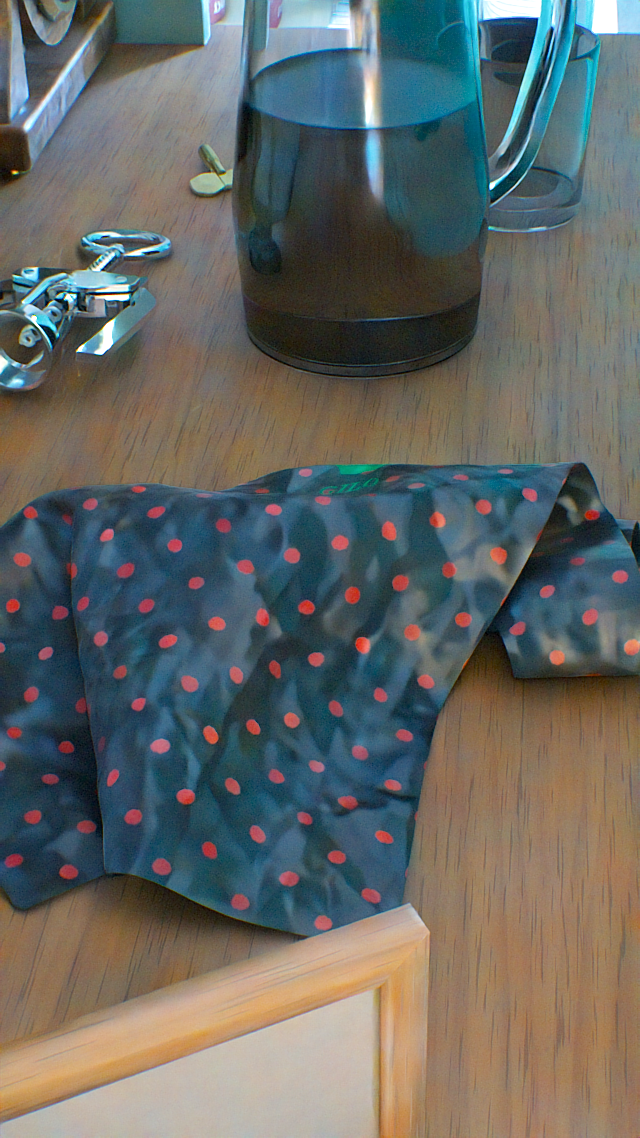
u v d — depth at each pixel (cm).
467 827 56.8
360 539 61.2
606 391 80.1
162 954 52.5
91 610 59.5
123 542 60.5
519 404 79.2
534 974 51.7
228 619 58.5
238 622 58.7
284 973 39.2
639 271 90.2
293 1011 39.6
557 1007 50.7
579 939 52.8
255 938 53.0
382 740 59.8
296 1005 39.6
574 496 67.0
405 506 61.9
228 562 59.7
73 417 78.9
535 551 64.8
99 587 59.9
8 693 61.0
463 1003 50.8
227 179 99.7
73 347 84.3
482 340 84.3
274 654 59.4
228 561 59.7
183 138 106.2
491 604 62.2
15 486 74.2
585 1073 48.7
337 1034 40.9
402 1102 43.1
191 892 52.7
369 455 75.8
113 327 80.9
